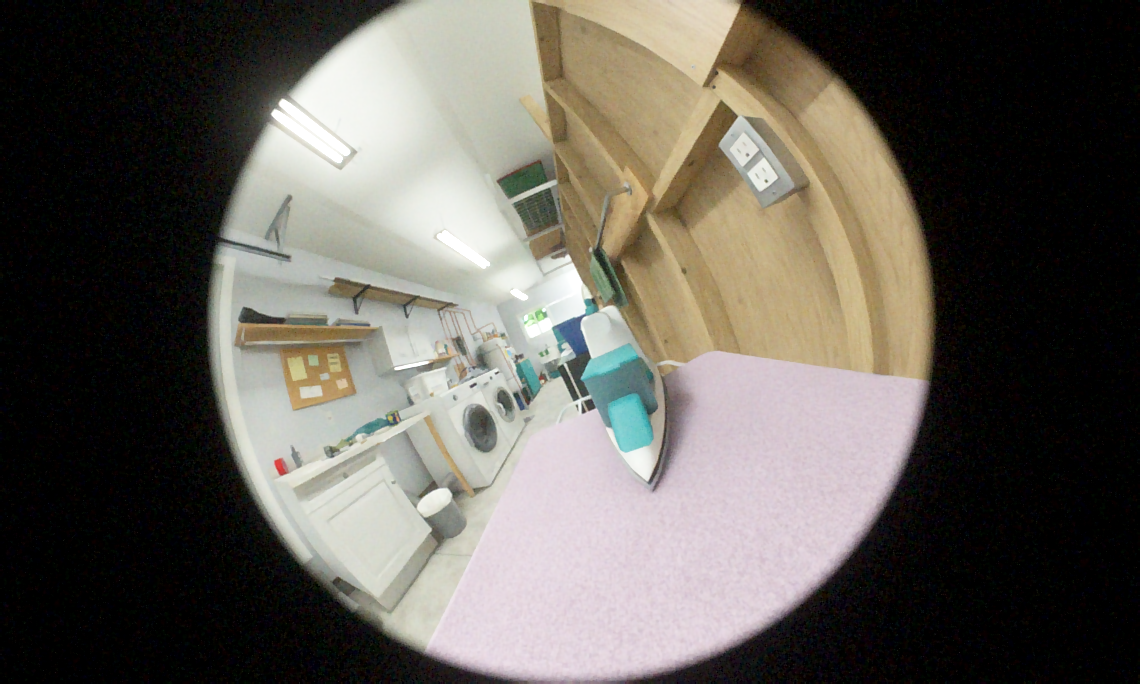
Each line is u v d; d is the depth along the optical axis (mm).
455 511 992
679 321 822
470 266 3239
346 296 1429
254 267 455
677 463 130
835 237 116
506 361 3776
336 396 1013
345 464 586
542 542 99
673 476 119
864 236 100
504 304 6294
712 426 148
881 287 94
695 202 427
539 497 154
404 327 1878
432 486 1485
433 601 354
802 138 107
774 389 135
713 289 505
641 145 479
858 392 61
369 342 1560
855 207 99
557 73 530
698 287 507
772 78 93
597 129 536
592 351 356
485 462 1606
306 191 619
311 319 864
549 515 127
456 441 1494
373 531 487
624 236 727
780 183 131
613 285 1055
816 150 106
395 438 1423
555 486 164
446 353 2708
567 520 116
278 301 674
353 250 1434
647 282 916
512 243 3206
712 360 273
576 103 545
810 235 190
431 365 2471
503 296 5721
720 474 97
